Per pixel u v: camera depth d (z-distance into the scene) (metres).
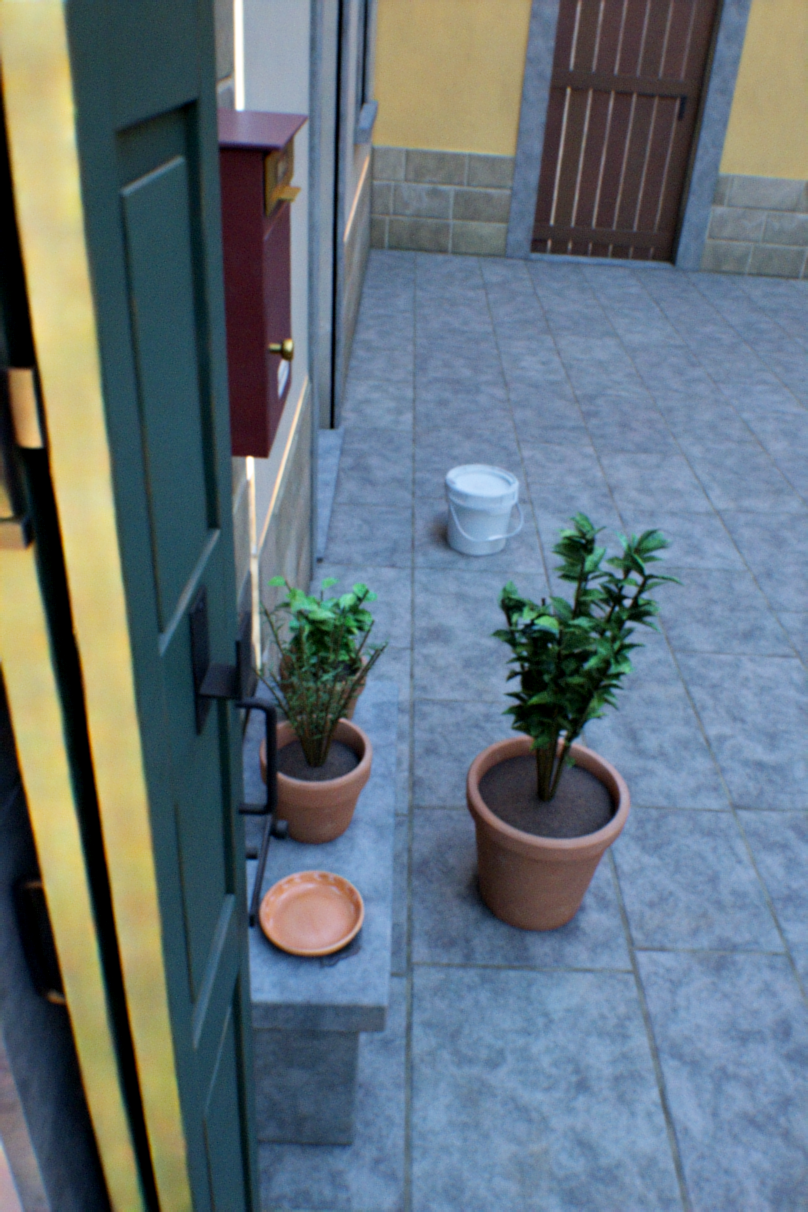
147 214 0.551
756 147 7.114
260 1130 1.686
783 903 2.264
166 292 0.601
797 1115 1.823
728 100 6.933
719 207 7.326
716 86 6.885
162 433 0.615
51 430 0.501
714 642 3.173
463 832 2.374
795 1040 1.960
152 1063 0.777
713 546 3.738
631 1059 1.900
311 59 2.510
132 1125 0.841
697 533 3.822
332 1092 1.631
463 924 2.144
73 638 0.609
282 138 1.108
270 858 1.672
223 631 0.825
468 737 2.676
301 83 2.364
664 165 7.310
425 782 2.513
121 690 0.586
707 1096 1.845
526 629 1.760
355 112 4.678
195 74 0.610
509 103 6.944
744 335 6.186
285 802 1.640
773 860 2.377
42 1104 0.826
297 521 2.751
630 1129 1.780
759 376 5.514
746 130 7.054
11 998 0.744
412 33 6.705
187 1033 0.808
